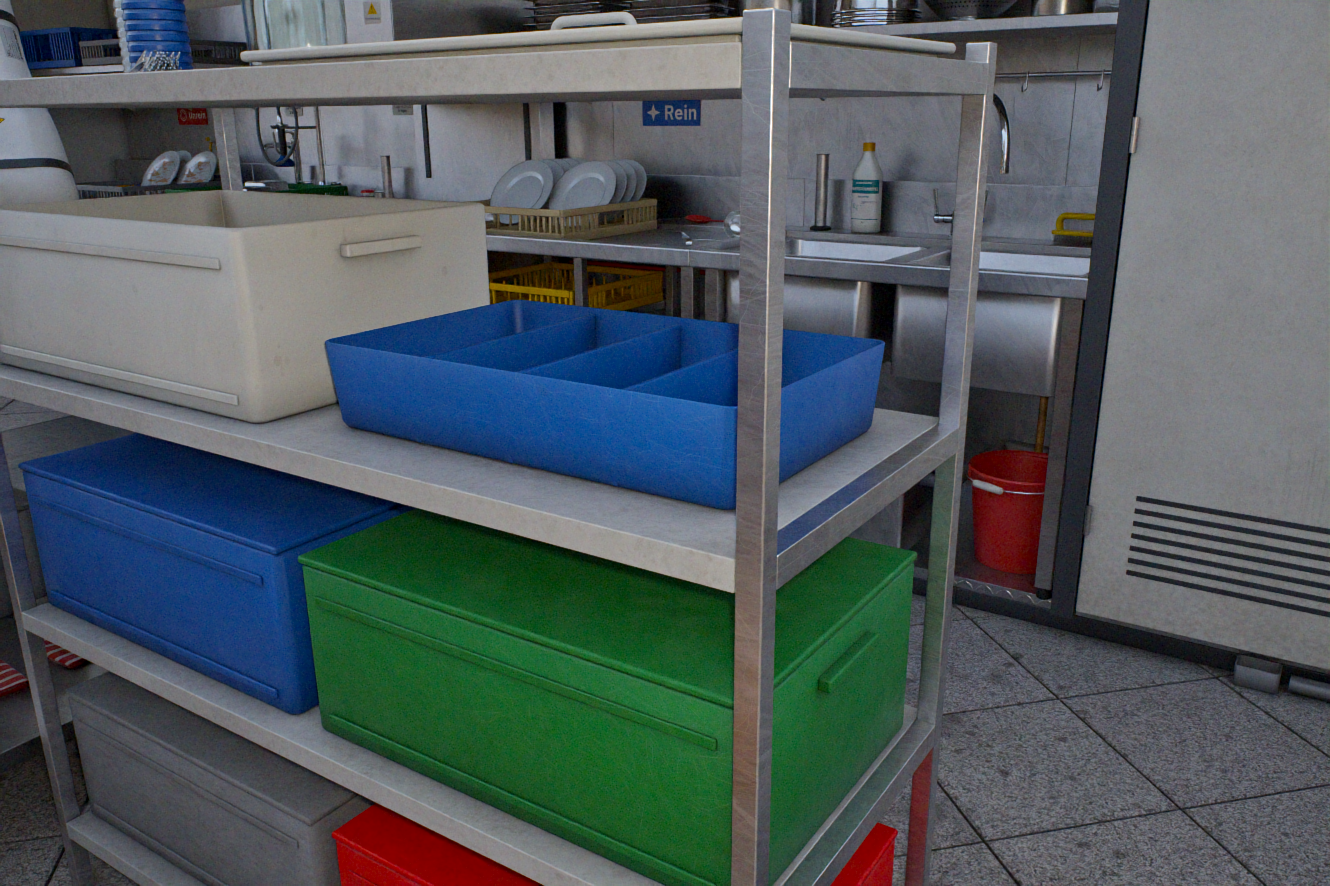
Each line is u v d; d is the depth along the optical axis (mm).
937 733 1305
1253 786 2024
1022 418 3267
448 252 1403
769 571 829
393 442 1137
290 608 1282
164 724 1583
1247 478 2231
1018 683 2393
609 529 896
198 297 1201
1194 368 2232
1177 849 1852
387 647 1173
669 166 3738
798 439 997
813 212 3375
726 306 2947
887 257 3094
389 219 1311
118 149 5489
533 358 1253
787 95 729
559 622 1059
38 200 1775
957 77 995
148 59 1195
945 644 1271
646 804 1007
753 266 754
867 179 3153
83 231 1300
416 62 881
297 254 1208
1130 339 2288
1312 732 2195
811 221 3387
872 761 1208
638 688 974
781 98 723
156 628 1458
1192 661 2478
